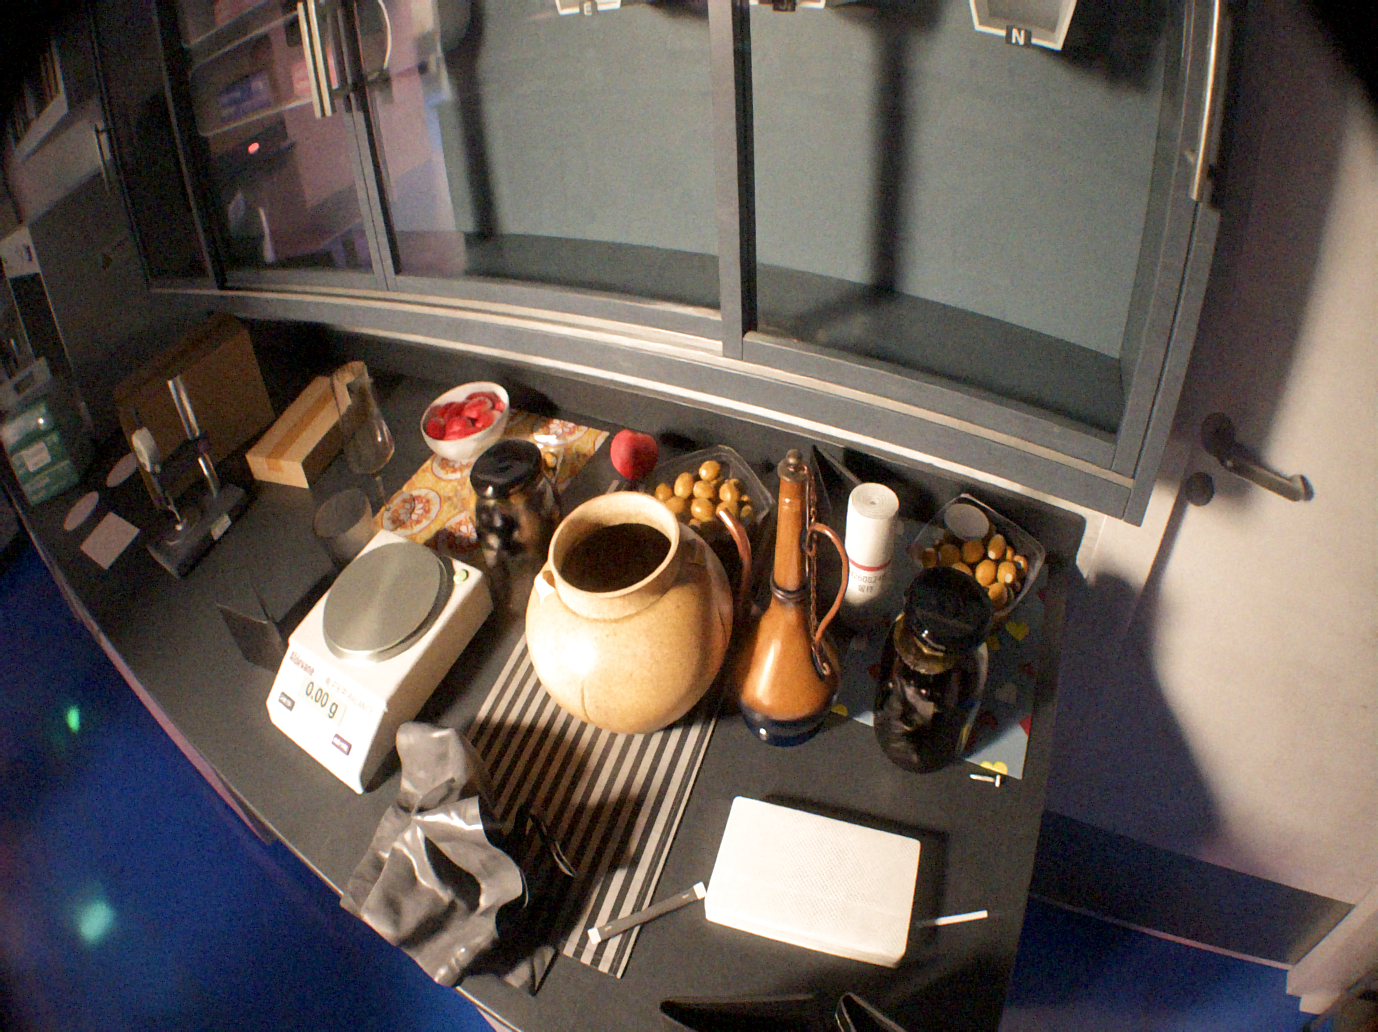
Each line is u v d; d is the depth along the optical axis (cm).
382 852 64.3
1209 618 83.9
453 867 62.2
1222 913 112.6
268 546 97.4
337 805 68.5
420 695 74.6
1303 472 65.0
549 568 68.0
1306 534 68.5
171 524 97.7
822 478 88.9
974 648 57.1
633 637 61.3
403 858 60.8
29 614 222.6
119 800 163.2
